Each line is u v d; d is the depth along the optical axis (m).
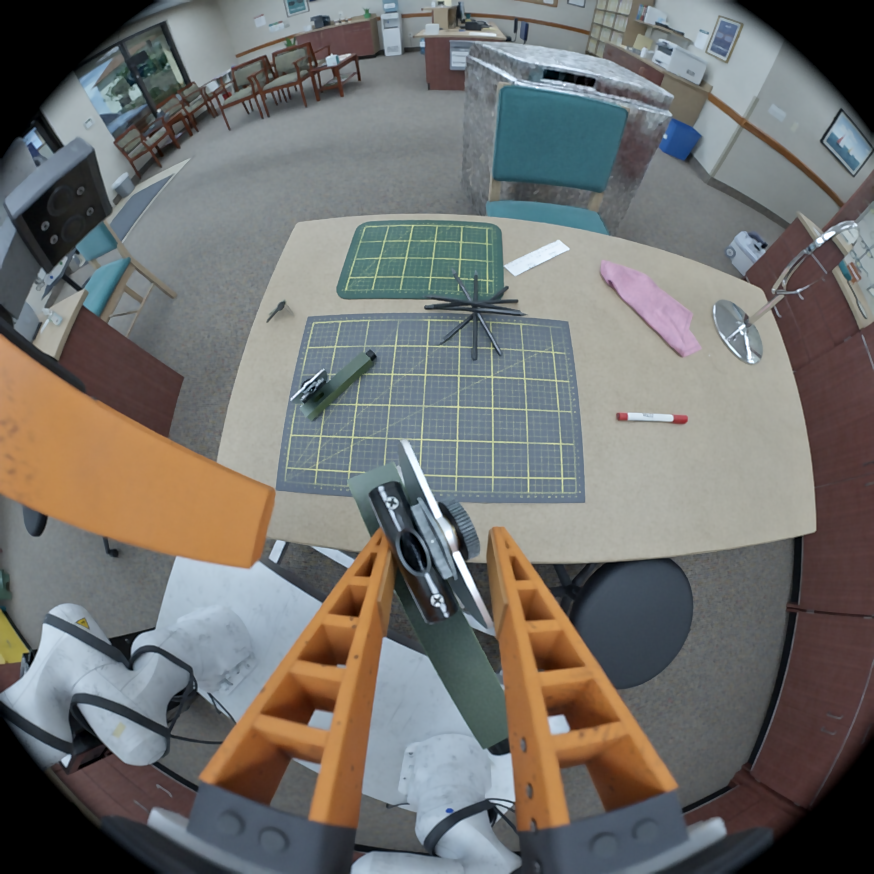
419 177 1.690
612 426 0.462
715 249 1.594
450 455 0.448
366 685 0.058
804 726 0.453
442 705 0.475
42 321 0.606
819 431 0.932
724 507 0.423
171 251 1.623
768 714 0.767
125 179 1.939
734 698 0.864
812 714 0.453
